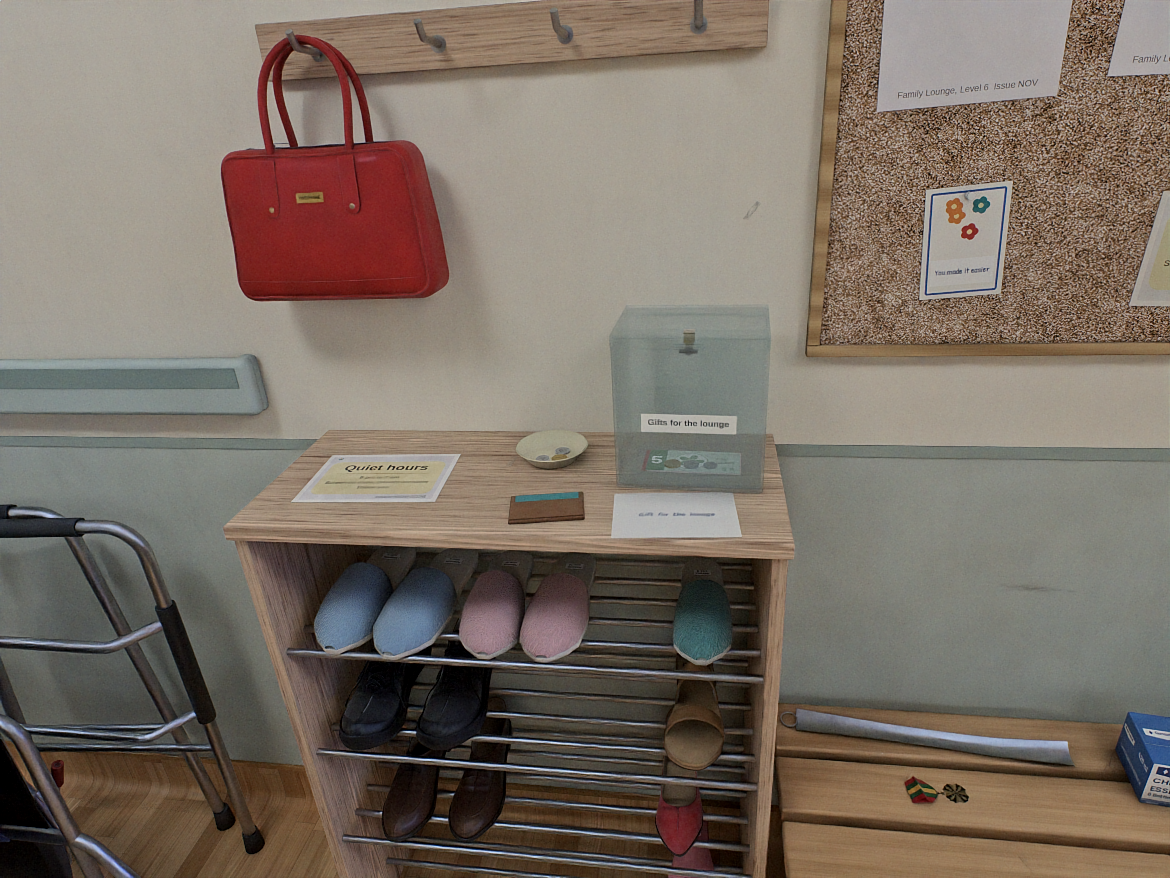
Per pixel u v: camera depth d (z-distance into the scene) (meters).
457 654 1.260
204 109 1.069
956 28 0.886
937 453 1.133
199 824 1.681
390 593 1.188
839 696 1.366
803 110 0.959
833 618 1.293
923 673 1.317
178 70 1.050
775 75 0.947
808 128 0.967
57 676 1.661
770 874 1.499
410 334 1.176
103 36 1.045
